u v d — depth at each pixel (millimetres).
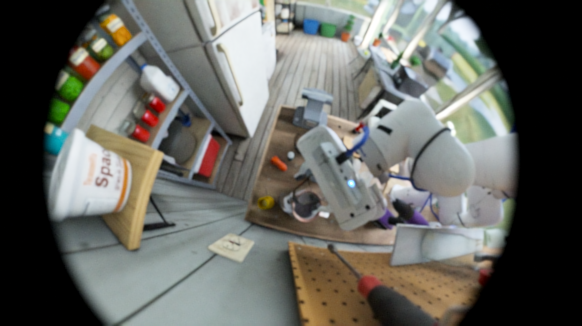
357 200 135
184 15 266
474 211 120
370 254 254
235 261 172
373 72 1307
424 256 170
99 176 57
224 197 1053
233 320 64
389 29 1256
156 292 55
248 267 166
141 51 393
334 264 189
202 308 65
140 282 54
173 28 312
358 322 56
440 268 116
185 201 423
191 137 909
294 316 83
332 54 2203
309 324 59
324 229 463
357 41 2381
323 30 2343
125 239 77
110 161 73
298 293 101
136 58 410
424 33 643
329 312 73
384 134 140
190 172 903
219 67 562
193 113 1183
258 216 480
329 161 152
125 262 60
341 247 377
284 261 219
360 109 1715
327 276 145
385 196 484
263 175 528
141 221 97
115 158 82
